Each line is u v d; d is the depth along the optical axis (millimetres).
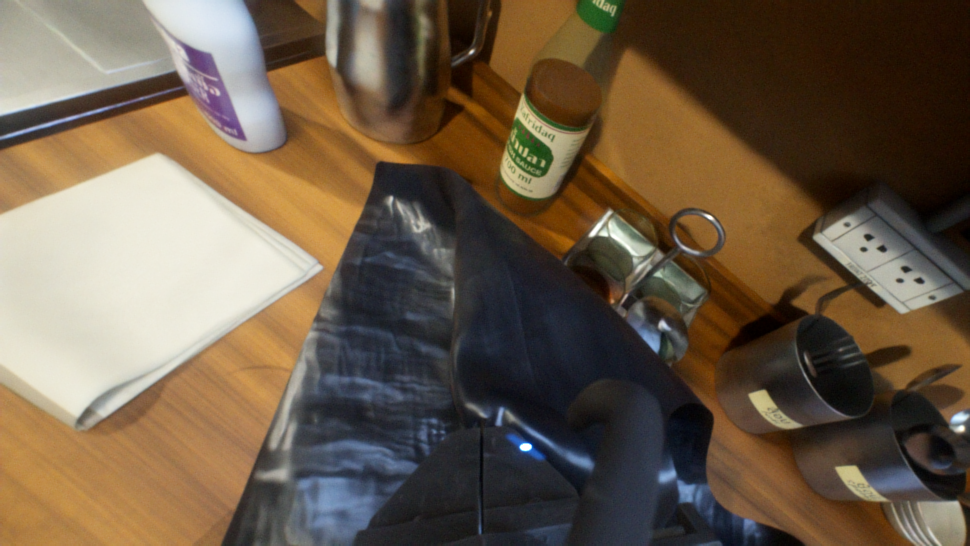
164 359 269
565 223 482
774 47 343
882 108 331
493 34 479
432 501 140
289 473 261
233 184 345
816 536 422
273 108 345
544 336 267
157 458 250
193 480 252
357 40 335
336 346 310
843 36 315
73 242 277
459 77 502
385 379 315
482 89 495
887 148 347
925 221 352
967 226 353
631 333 311
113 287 277
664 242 500
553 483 154
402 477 286
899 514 449
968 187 335
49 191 291
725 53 365
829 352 324
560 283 299
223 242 317
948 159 330
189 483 251
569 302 293
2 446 228
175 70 471
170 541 237
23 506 221
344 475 271
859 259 382
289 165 374
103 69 437
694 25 364
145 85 456
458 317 245
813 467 436
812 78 343
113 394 253
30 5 437
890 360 481
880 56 311
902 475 361
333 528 255
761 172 417
